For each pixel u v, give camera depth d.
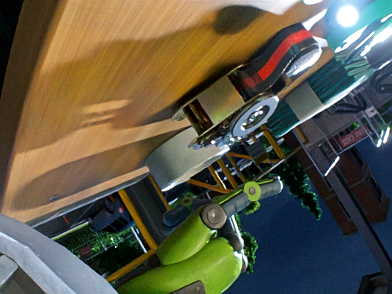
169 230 0.268
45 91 0.132
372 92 3.202
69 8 0.096
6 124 0.159
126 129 0.243
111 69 0.150
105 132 0.223
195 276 0.190
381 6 0.298
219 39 0.189
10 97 0.144
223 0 0.149
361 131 3.313
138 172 0.434
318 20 0.263
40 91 0.129
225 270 0.202
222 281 0.201
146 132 0.282
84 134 0.203
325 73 0.509
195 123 0.261
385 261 3.510
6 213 0.250
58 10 0.095
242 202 0.234
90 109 0.175
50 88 0.132
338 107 1.862
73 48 0.117
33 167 0.199
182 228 0.212
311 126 3.788
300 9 0.215
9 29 0.799
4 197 0.215
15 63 0.129
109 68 0.148
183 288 0.184
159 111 0.250
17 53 0.125
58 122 0.165
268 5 0.181
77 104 0.161
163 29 0.144
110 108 0.191
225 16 0.166
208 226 0.216
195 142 0.255
